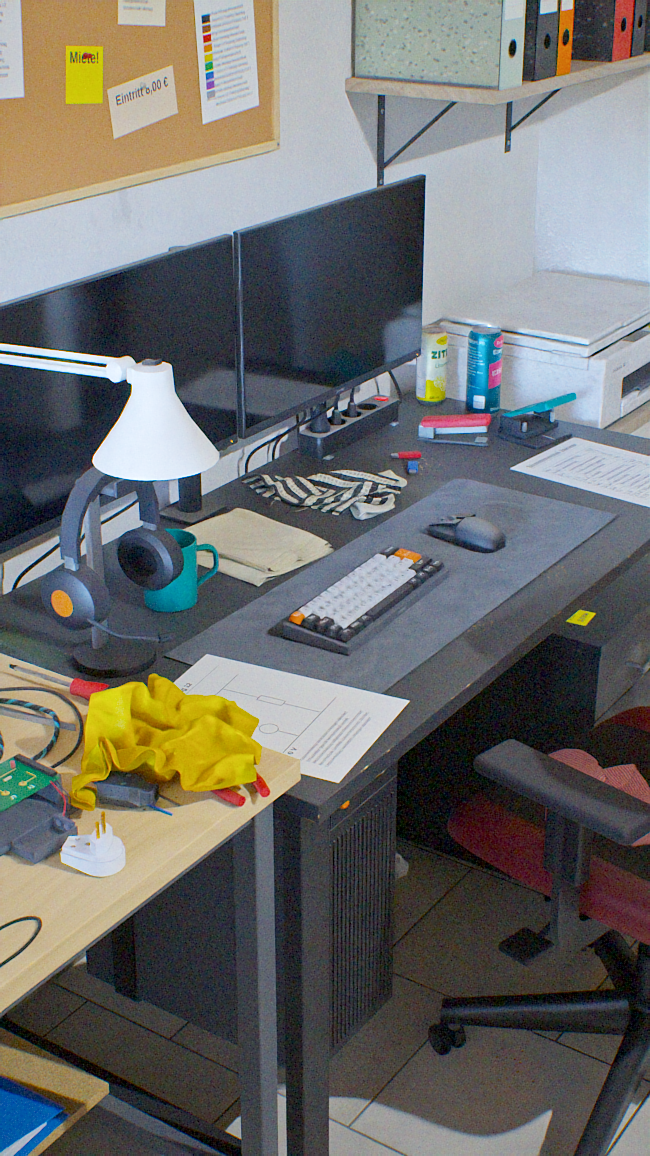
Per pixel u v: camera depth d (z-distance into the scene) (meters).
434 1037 2.524
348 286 2.644
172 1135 2.122
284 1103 2.434
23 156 2.189
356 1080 2.479
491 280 3.428
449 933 2.812
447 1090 2.459
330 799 1.837
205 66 2.459
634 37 3.039
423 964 2.735
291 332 2.537
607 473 2.768
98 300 2.139
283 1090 2.460
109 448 1.778
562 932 2.085
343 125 2.826
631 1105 2.429
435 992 2.668
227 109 2.528
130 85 2.331
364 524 2.566
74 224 2.316
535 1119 2.403
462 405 3.105
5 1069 2.213
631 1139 2.366
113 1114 2.160
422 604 2.291
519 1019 2.459
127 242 2.421
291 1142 2.088
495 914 2.861
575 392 3.052
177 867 1.636
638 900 2.067
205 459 1.782
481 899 2.902
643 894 2.071
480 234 3.339
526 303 3.233
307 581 2.362
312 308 2.570
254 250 2.403
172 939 2.208
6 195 2.179
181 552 2.129
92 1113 2.188
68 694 1.932
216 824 1.679
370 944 2.197
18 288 2.252
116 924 1.618
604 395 3.029
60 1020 2.607
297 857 1.891
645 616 2.712
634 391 3.156
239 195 2.624
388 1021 2.603
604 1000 2.425
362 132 2.881
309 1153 2.094
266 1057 1.943
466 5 2.634
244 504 2.644
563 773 2.023
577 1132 2.379
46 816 1.671
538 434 2.926
